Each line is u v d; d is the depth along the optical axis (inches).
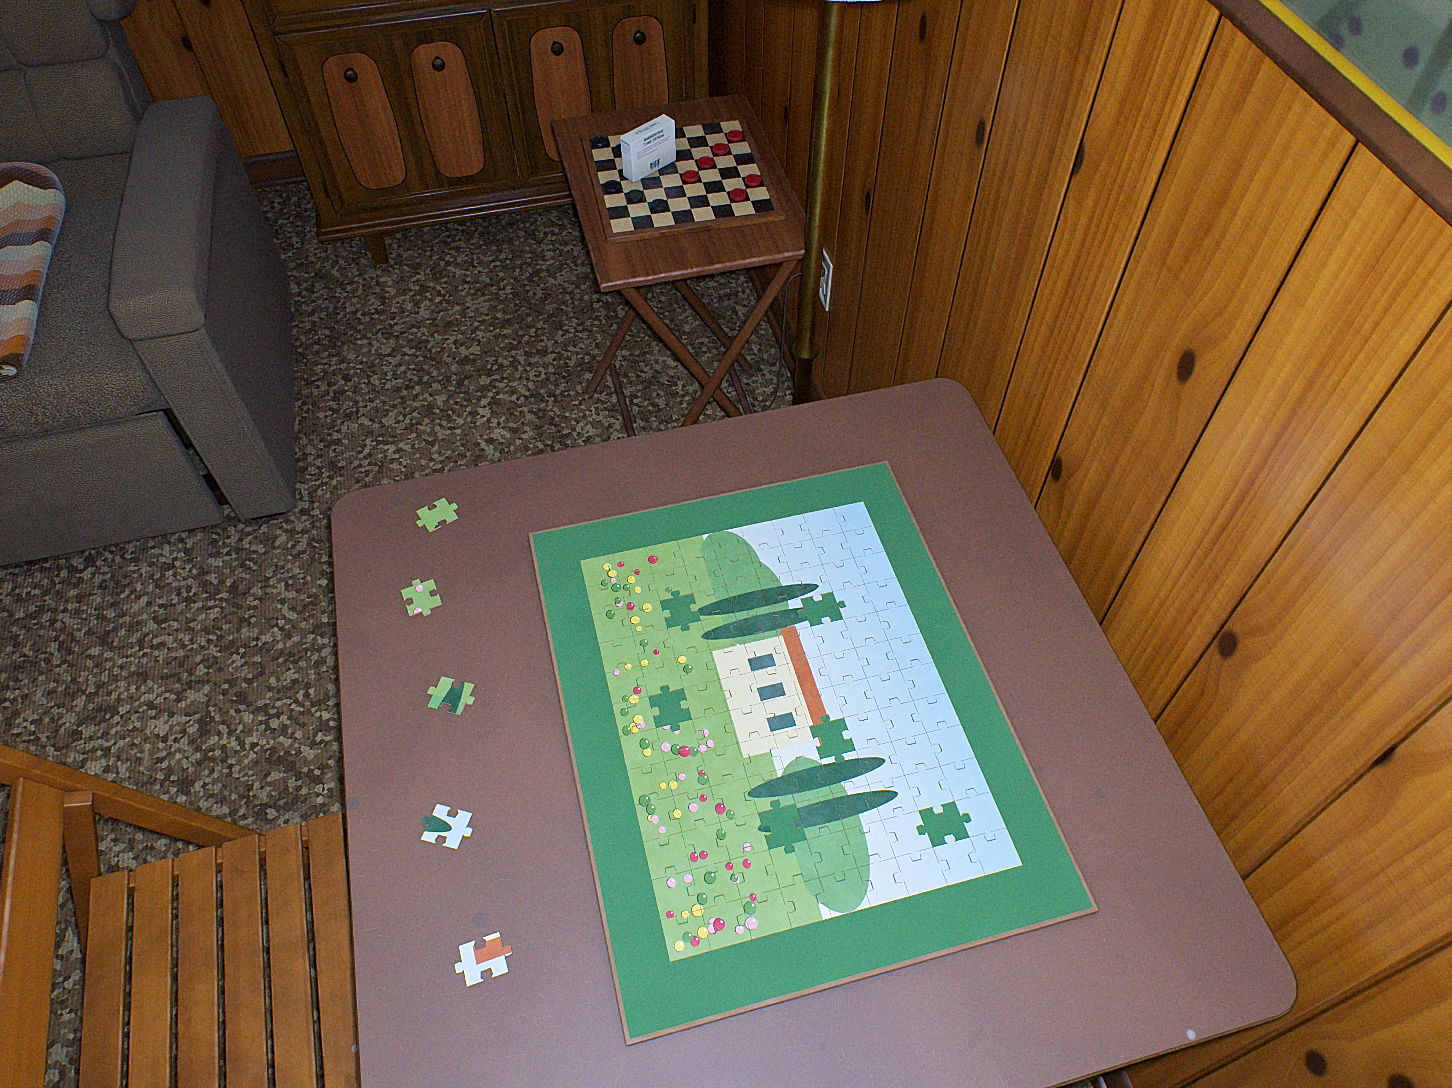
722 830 42.33
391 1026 38.19
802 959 39.44
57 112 78.87
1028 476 56.32
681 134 74.72
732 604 48.80
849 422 56.15
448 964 39.49
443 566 50.39
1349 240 31.94
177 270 67.70
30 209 77.39
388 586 49.68
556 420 94.14
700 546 50.79
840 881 41.12
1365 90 29.39
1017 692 46.51
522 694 46.30
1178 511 43.54
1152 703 48.68
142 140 77.51
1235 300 37.49
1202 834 42.68
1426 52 27.75
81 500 76.40
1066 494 52.62
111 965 49.40
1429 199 27.91
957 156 56.75
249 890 51.55
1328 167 32.16
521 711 45.81
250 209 90.47
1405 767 34.13
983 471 54.16
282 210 112.07
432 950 39.79
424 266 106.72
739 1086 37.09
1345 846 37.74
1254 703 41.20
